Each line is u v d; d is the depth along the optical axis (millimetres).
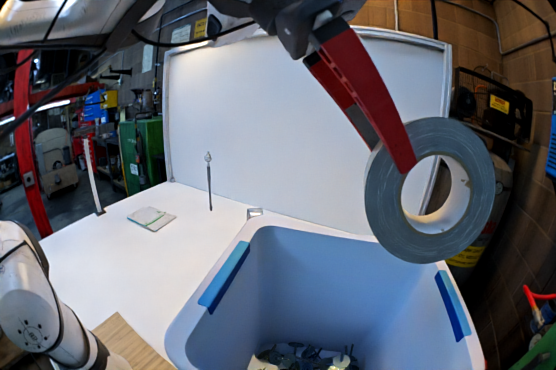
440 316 186
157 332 407
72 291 414
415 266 290
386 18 1122
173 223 896
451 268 837
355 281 329
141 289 527
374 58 648
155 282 568
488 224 688
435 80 569
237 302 262
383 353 287
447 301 183
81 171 3726
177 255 706
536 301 298
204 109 1057
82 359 152
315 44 126
